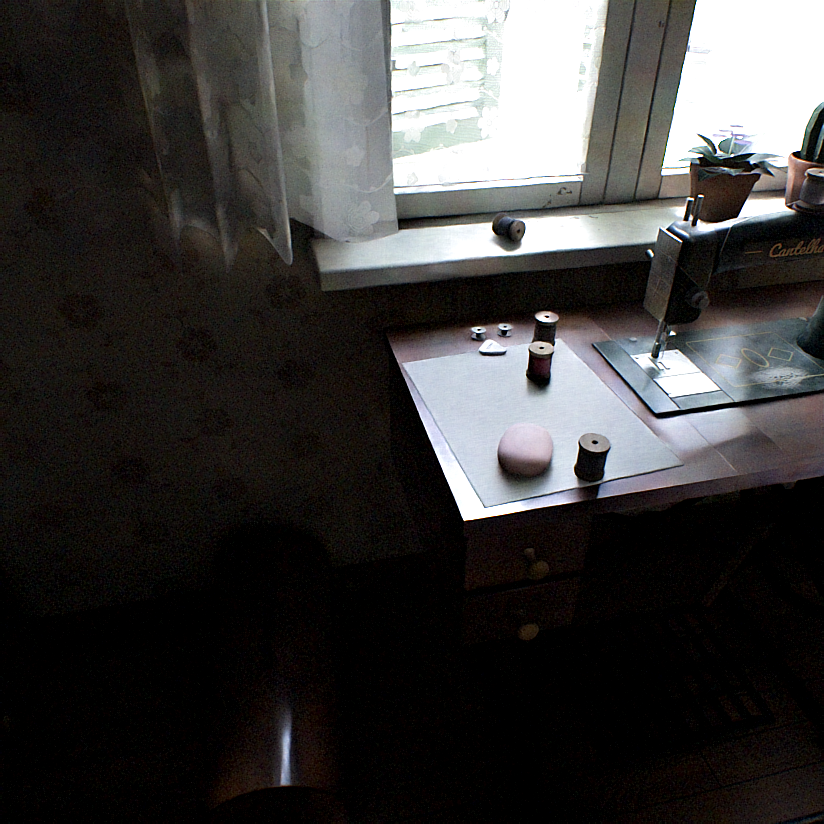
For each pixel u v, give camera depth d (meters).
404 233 1.107
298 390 1.252
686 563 1.666
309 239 1.091
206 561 1.430
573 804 1.210
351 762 1.270
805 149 1.161
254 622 1.176
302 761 0.989
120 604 1.442
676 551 1.697
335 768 1.019
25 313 1.063
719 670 1.322
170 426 1.233
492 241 1.080
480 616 0.813
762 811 1.201
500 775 1.251
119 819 1.188
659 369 0.918
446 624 1.519
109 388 1.165
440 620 1.528
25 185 0.965
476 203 1.164
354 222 0.883
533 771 1.154
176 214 0.922
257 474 1.336
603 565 1.660
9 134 0.926
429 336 1.019
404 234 1.104
